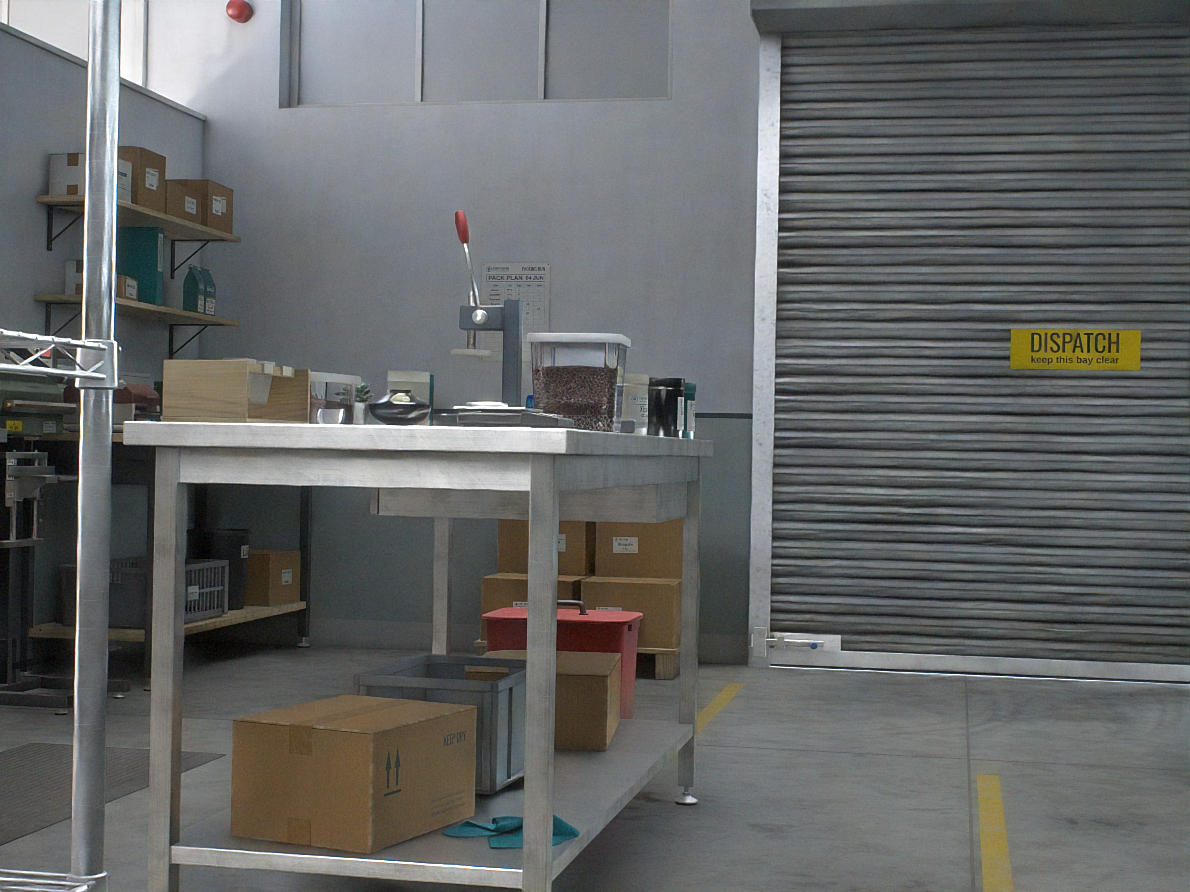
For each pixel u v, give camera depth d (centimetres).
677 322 744.4
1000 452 712.8
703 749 521.8
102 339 139.3
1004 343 711.2
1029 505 708.9
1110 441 702.5
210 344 786.3
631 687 480.0
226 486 784.3
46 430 598.0
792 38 729.1
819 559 726.8
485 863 285.4
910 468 720.0
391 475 286.3
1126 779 485.7
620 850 386.5
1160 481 698.6
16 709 572.4
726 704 617.4
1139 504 700.1
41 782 444.0
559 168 755.0
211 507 785.7
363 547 771.4
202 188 732.0
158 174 688.5
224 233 745.5
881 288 720.9
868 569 721.7
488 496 402.3
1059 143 707.7
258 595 737.8
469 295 438.3
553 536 280.6
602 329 750.8
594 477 313.8
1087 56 705.9
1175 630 697.3
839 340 725.3
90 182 139.3
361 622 771.3
